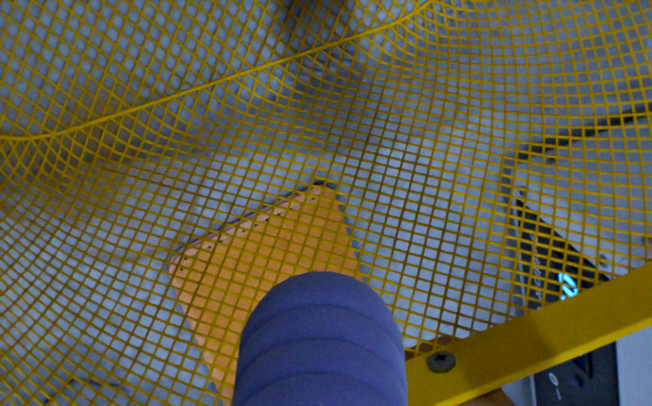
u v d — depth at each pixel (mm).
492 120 480
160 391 559
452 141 558
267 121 499
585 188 441
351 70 518
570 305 397
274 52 509
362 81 530
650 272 403
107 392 542
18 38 469
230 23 498
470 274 593
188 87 503
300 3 504
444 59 539
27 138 487
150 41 489
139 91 495
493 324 398
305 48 514
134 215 518
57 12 470
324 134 534
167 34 489
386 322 139
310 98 524
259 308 141
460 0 530
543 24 550
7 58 472
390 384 129
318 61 519
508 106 561
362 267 569
